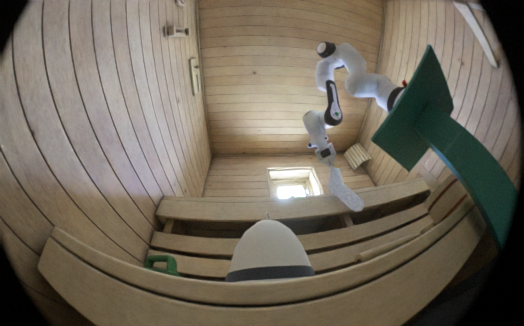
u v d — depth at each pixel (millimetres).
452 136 206
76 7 135
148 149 647
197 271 496
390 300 95
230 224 858
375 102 1486
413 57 821
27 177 99
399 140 371
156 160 716
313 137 828
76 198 246
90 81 289
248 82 1484
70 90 221
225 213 680
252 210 696
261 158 1931
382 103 491
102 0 212
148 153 646
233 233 927
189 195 1146
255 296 133
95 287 94
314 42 1254
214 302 126
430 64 228
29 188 101
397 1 716
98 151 350
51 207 157
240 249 311
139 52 502
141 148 594
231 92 1536
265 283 146
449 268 80
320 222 898
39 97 125
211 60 1343
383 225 607
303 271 250
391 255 146
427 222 540
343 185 709
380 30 1091
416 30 673
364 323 83
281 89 1531
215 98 1564
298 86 1512
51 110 169
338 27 1146
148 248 545
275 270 241
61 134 209
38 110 129
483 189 92
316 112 842
